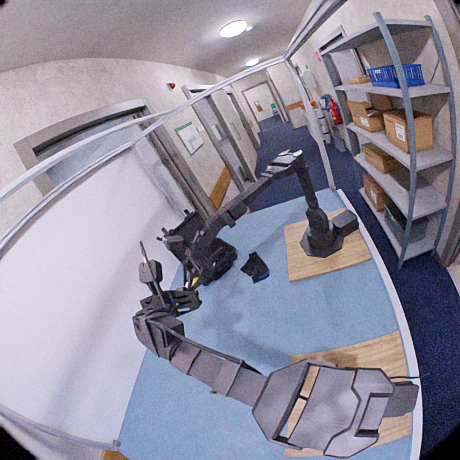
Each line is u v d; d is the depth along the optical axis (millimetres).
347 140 2914
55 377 303
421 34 298
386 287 493
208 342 672
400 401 162
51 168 2110
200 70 2922
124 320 718
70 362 396
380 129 1176
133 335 722
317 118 3611
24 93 418
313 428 82
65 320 469
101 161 829
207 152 2205
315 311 584
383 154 1259
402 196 1037
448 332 514
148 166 1176
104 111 937
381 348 342
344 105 2393
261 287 791
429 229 1066
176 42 1383
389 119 864
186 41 1464
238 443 283
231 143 3572
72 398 302
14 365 182
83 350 474
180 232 1084
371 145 1460
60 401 250
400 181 1145
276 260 875
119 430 350
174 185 1747
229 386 153
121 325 692
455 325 498
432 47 293
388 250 1361
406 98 511
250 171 3873
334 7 157
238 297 804
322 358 425
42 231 499
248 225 1212
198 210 2088
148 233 1062
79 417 262
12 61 249
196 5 837
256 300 748
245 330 654
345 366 366
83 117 788
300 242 852
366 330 427
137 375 622
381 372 92
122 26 696
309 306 612
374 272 562
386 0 308
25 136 471
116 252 821
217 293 879
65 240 590
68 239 605
